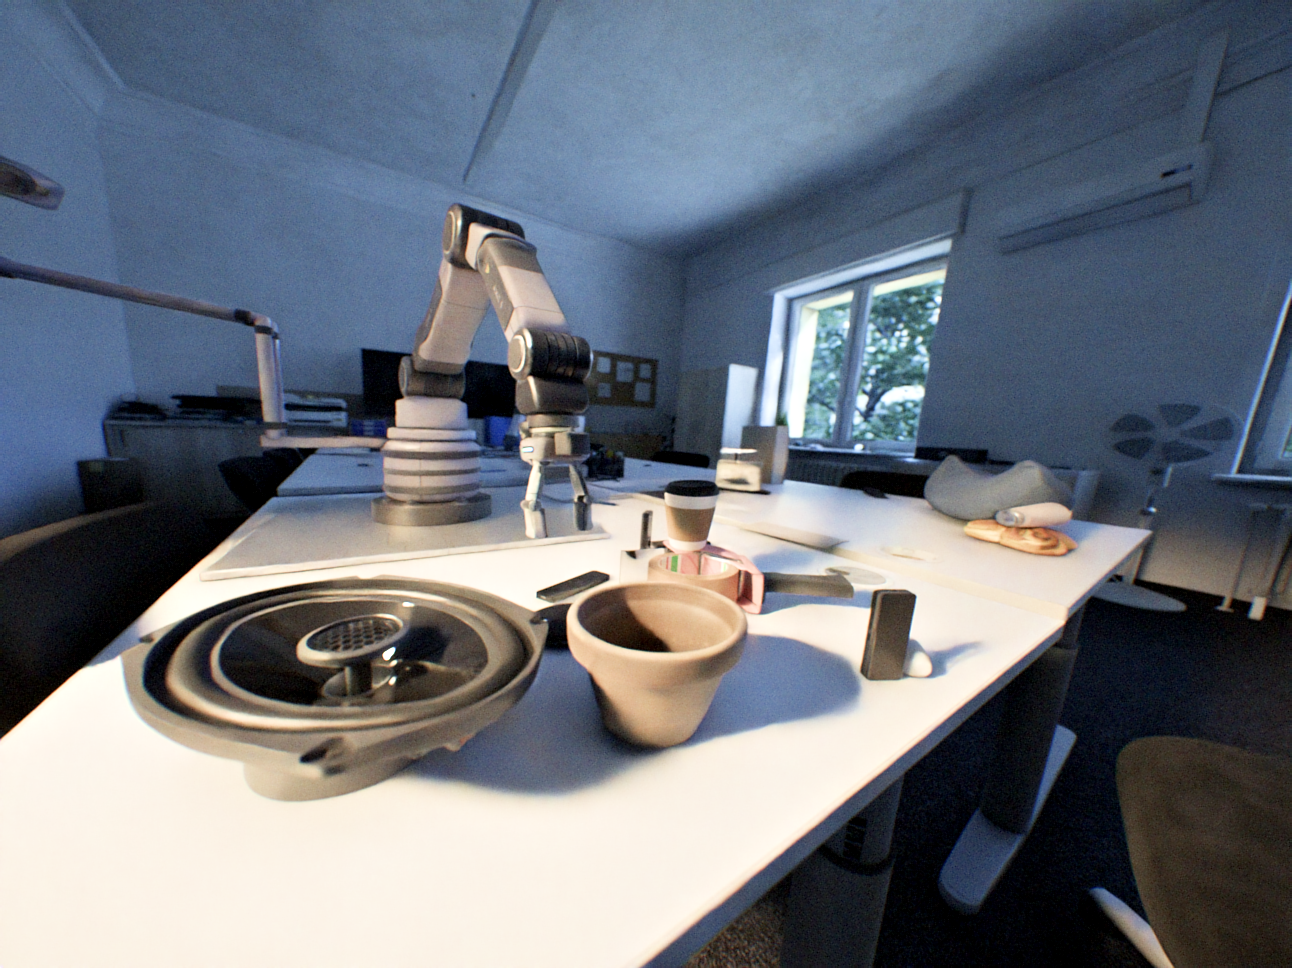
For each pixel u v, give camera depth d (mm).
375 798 212
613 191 3510
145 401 2974
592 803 214
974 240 2766
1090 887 702
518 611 282
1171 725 1123
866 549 701
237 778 221
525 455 370
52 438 2152
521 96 2534
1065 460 2449
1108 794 892
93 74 2440
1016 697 739
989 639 409
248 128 2882
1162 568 2164
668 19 2026
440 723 176
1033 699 717
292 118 2793
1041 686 709
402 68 2364
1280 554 1801
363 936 155
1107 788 908
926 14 1957
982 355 2756
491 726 266
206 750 164
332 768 156
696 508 483
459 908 166
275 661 249
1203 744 531
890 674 330
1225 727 1123
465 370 3658
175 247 2920
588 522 400
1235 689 1305
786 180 3270
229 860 180
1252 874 366
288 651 261
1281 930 324
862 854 323
